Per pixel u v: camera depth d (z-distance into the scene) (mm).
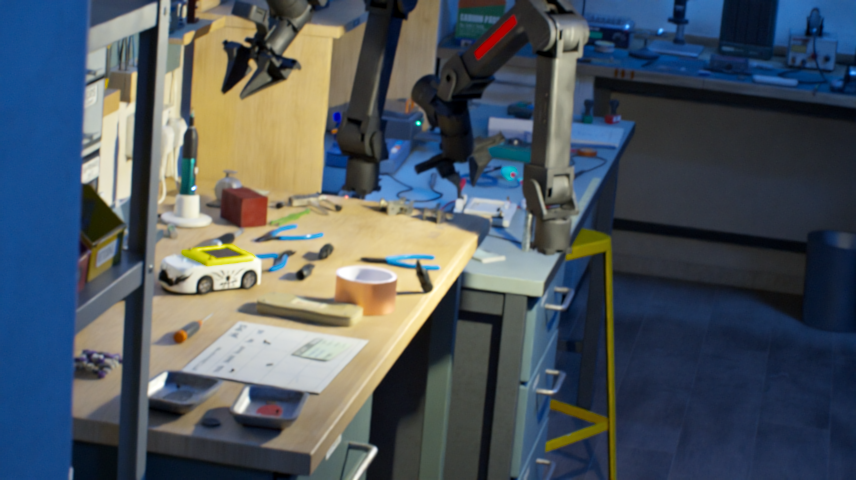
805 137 6771
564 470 5108
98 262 2311
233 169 3878
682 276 6938
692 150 6851
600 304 5463
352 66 4895
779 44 6719
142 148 2399
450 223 3683
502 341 3858
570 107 3505
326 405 2696
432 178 4506
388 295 3106
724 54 6615
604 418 4850
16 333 1268
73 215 1322
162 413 2612
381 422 3971
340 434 2677
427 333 3913
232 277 3155
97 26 2136
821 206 6812
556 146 3503
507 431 3896
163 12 2337
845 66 6611
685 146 6852
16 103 1222
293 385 2753
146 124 2392
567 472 5096
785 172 6810
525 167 3538
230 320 3018
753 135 6802
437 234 3599
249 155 3866
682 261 6933
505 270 3871
